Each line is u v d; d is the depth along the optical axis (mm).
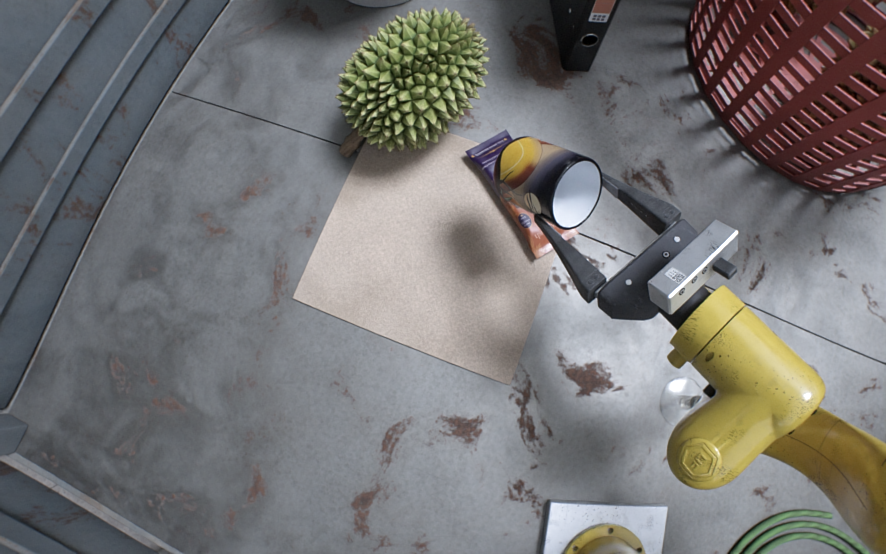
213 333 653
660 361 642
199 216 694
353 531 592
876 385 627
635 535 563
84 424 619
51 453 608
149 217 695
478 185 697
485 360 641
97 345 648
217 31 778
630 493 601
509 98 736
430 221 685
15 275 565
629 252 679
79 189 633
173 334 652
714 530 584
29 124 517
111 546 537
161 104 746
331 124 727
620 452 614
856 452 315
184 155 719
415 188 697
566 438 620
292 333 654
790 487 595
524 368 642
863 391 626
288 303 663
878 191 704
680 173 708
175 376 638
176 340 650
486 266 670
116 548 538
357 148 694
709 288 667
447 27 524
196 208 697
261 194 701
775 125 619
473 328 651
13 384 619
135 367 641
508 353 643
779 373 324
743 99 646
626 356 644
